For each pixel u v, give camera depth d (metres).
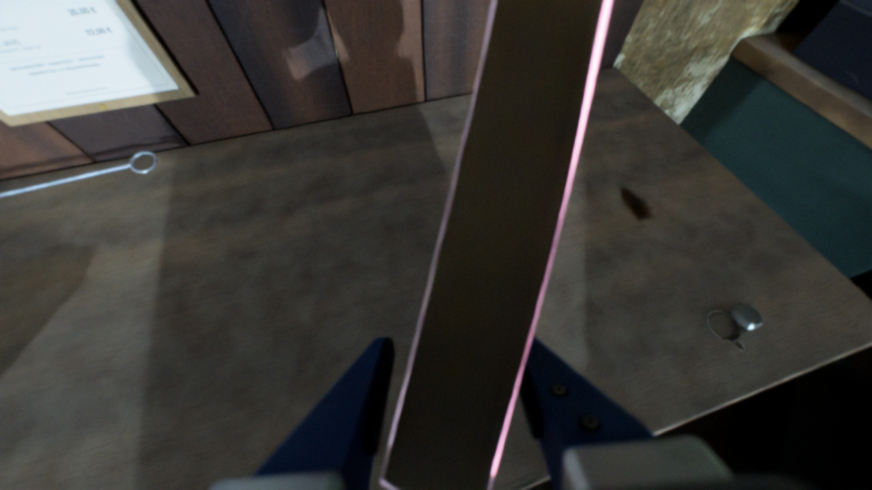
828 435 1.002
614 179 0.499
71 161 0.503
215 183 0.490
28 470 0.298
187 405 0.327
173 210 0.461
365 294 0.394
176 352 0.355
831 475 0.947
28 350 0.356
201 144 0.536
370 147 0.534
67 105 0.434
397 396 0.333
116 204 0.467
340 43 0.482
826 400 1.055
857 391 1.070
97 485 0.292
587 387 0.064
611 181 0.497
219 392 0.334
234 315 0.378
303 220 0.453
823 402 1.052
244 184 0.489
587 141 0.546
